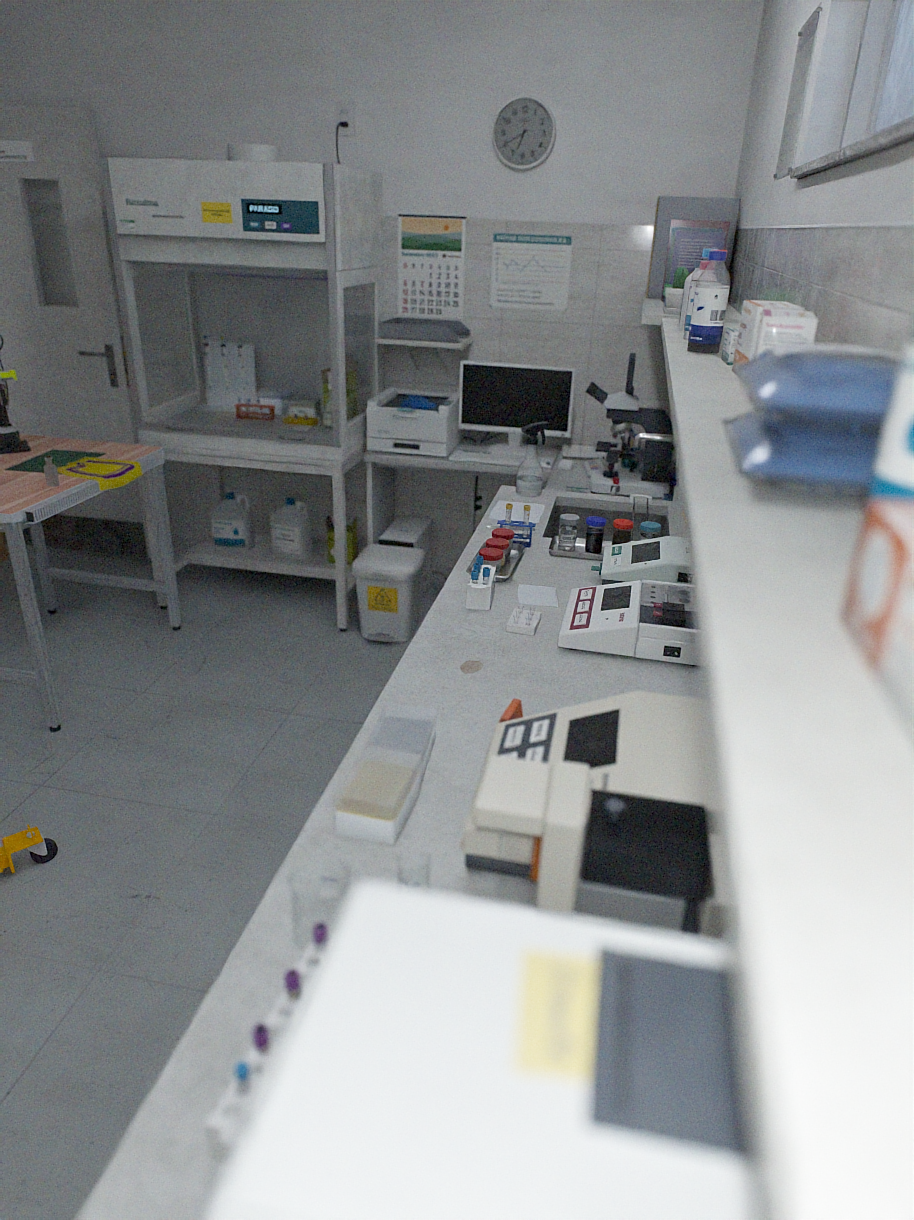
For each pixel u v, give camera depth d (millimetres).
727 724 433
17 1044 1827
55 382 4054
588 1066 403
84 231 3715
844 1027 269
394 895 504
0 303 3940
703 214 2944
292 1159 361
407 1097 388
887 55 1698
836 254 1396
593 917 931
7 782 2654
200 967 2030
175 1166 747
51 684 2855
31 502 2663
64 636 3570
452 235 3556
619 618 1664
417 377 3843
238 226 3066
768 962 292
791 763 403
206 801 2603
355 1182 353
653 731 1123
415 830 1170
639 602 1721
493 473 3600
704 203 2929
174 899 2228
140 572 4230
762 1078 266
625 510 2621
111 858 2360
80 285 3824
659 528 2113
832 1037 266
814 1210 218
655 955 466
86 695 3145
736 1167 364
